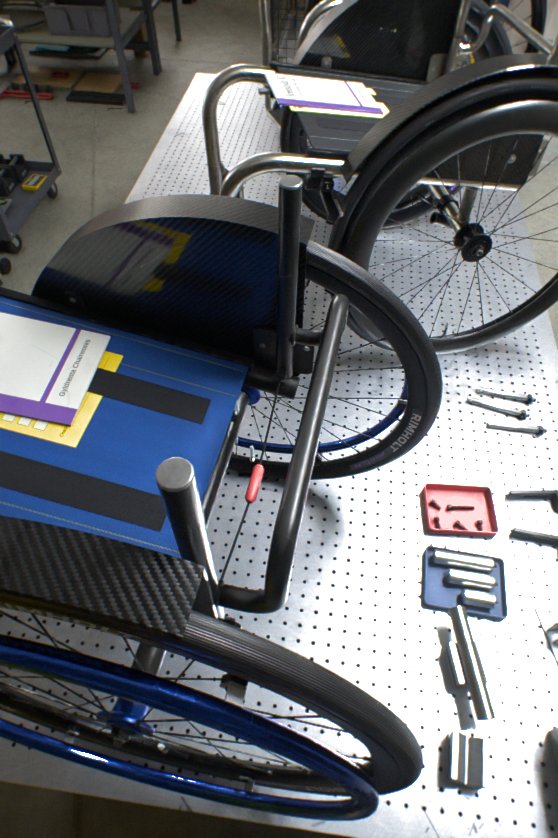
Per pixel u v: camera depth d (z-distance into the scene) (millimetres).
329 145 952
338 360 1279
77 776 777
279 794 767
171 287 651
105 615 322
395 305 636
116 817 1421
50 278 683
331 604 931
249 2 5336
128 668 359
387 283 1453
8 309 687
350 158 919
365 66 1199
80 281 676
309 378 1244
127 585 333
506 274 1483
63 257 651
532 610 930
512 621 918
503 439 1147
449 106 848
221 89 1146
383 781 540
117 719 538
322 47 1154
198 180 1754
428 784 777
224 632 354
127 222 590
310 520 1027
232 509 1039
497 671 870
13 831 1401
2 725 685
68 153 3504
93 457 590
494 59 840
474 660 827
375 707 401
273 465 1042
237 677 384
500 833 744
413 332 662
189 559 374
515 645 894
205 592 384
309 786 663
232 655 351
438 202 1133
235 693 378
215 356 699
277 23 3671
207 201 585
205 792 712
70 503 555
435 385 735
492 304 1408
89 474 578
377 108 1086
